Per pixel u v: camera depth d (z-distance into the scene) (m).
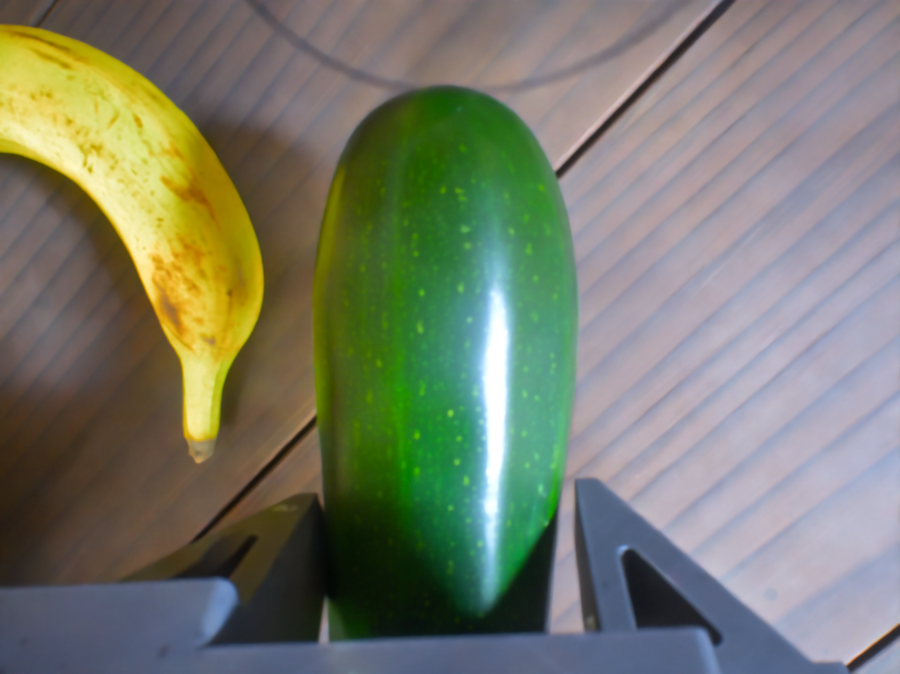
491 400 0.117
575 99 0.189
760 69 0.180
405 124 0.122
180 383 0.216
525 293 0.120
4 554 0.231
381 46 0.197
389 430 0.118
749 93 0.181
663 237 0.187
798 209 0.180
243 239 0.190
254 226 0.208
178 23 0.208
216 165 0.191
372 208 0.120
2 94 0.186
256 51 0.204
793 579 0.187
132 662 0.082
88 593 0.090
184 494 0.218
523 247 0.120
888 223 0.177
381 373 0.118
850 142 0.177
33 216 0.221
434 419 0.116
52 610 0.088
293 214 0.205
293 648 0.081
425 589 0.118
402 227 0.117
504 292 0.117
